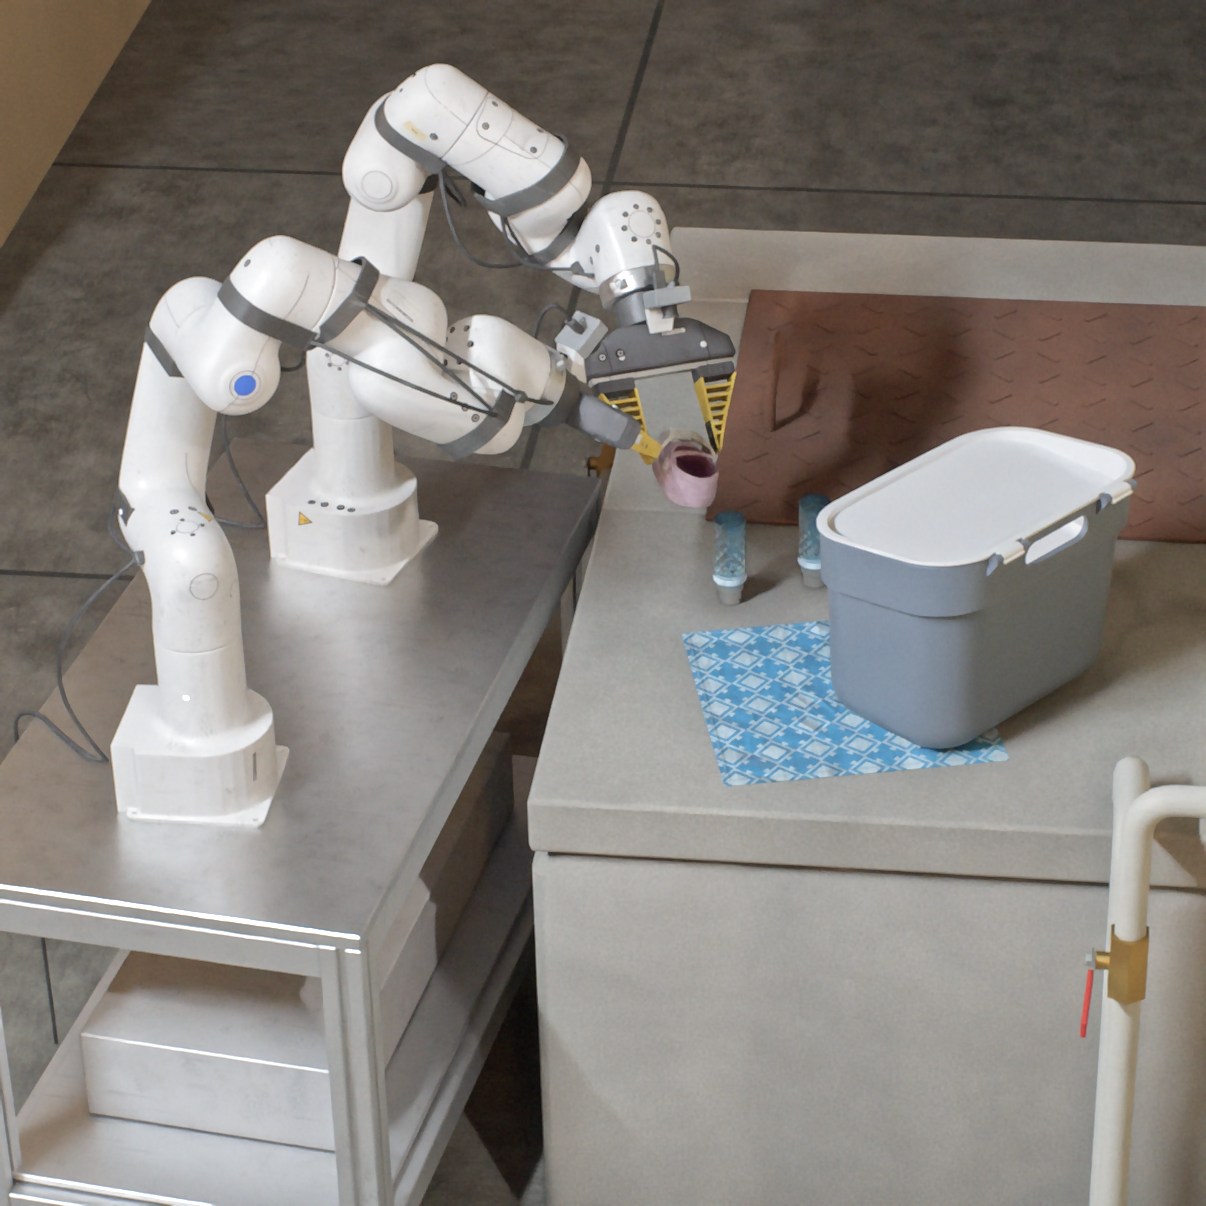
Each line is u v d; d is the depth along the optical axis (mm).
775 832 3245
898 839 3232
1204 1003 3285
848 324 4033
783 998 3343
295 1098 3449
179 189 5699
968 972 3300
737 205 5605
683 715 3374
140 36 6235
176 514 3242
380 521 3659
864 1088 3387
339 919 3188
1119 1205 3182
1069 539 3267
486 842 3859
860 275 4149
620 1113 3441
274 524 3700
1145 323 4019
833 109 5908
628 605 3544
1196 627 3487
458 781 3432
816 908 3284
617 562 3614
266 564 3712
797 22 6225
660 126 5866
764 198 5625
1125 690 3394
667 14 6268
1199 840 3193
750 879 3284
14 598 4647
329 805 3339
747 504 3692
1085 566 3301
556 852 3312
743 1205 3482
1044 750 3312
